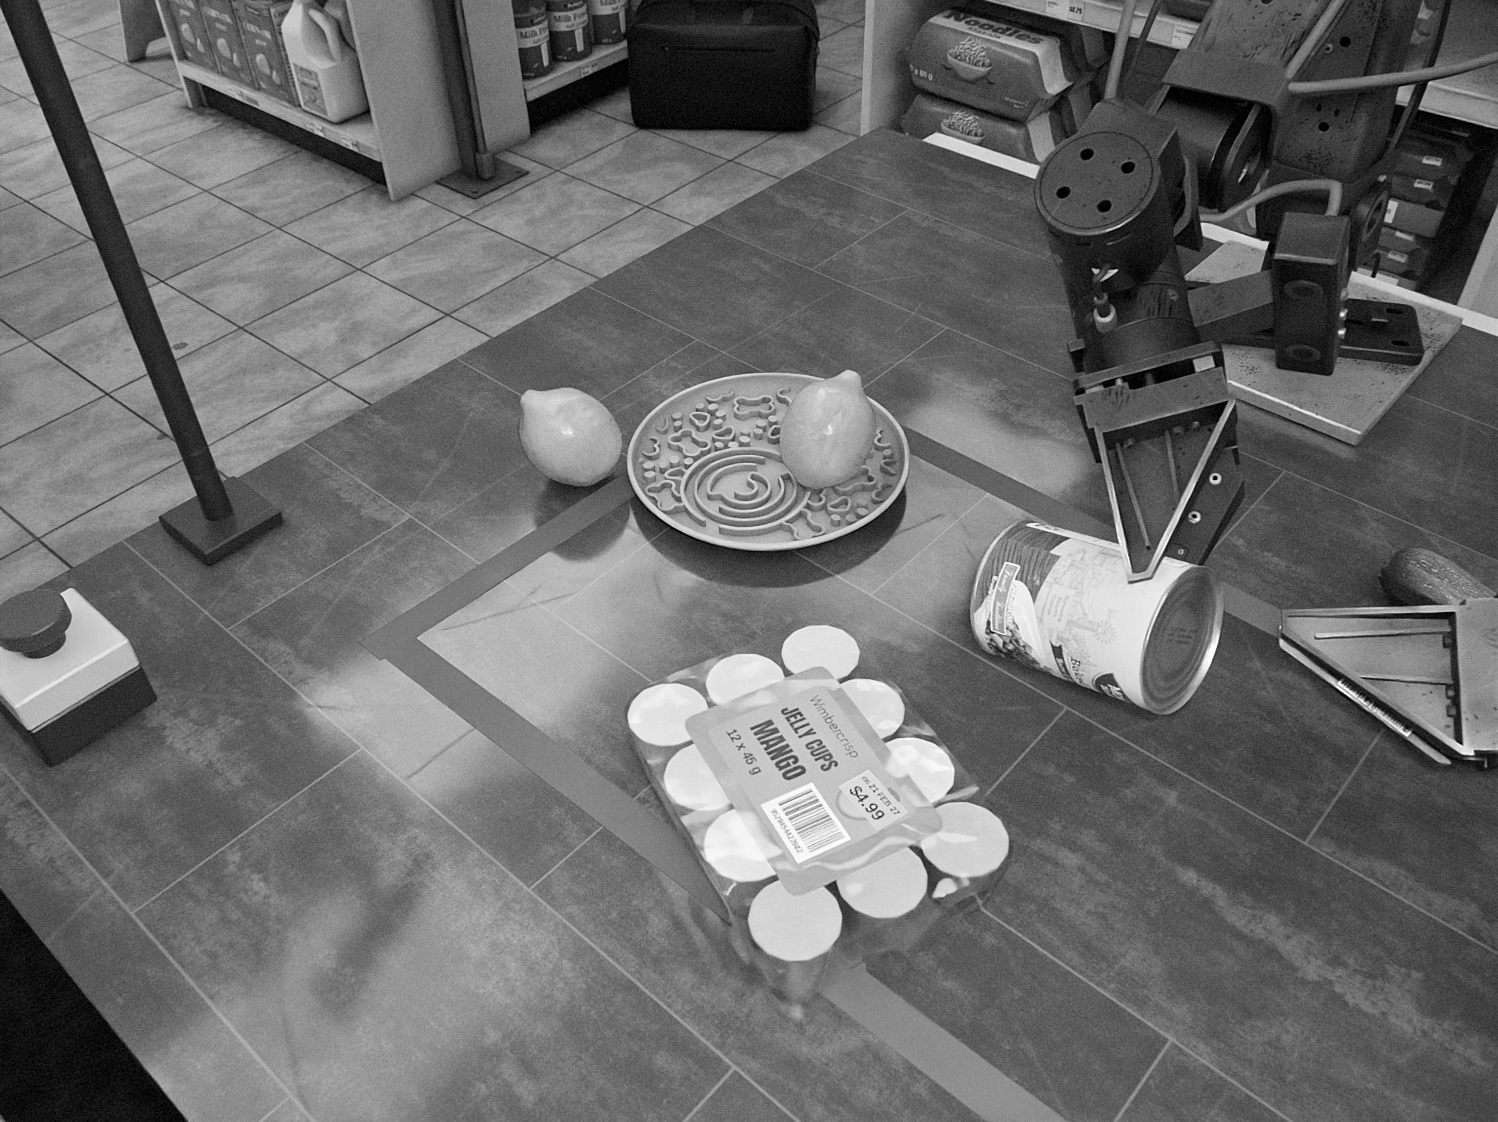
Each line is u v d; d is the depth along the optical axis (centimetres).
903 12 200.9
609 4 338.6
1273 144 70.4
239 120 347.3
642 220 301.4
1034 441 94.6
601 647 80.2
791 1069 60.0
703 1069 60.1
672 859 68.6
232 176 322.8
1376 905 65.7
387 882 68.0
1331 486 90.1
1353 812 69.9
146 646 81.1
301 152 332.0
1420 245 170.6
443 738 75.1
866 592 83.3
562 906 66.7
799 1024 61.6
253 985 63.8
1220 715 75.1
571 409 87.1
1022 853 68.4
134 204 312.8
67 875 68.7
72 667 72.5
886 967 63.7
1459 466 91.4
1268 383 97.1
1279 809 70.2
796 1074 59.8
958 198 122.4
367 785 72.7
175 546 88.0
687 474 90.7
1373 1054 59.9
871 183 125.0
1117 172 62.4
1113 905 66.0
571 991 63.2
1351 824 69.3
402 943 65.3
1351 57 83.5
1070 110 202.4
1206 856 68.1
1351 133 86.6
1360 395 95.7
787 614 82.0
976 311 107.7
